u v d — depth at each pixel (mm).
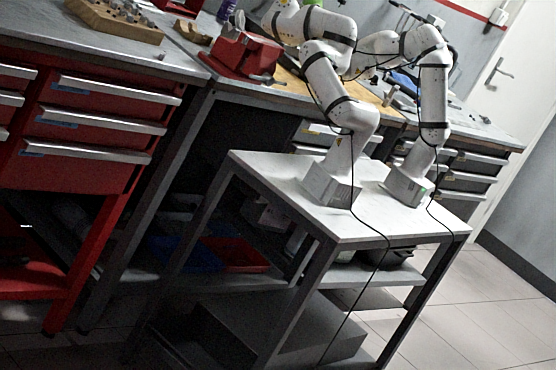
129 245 2931
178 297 3558
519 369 4642
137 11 2677
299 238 3902
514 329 5111
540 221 5978
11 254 2868
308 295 2678
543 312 5624
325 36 2881
